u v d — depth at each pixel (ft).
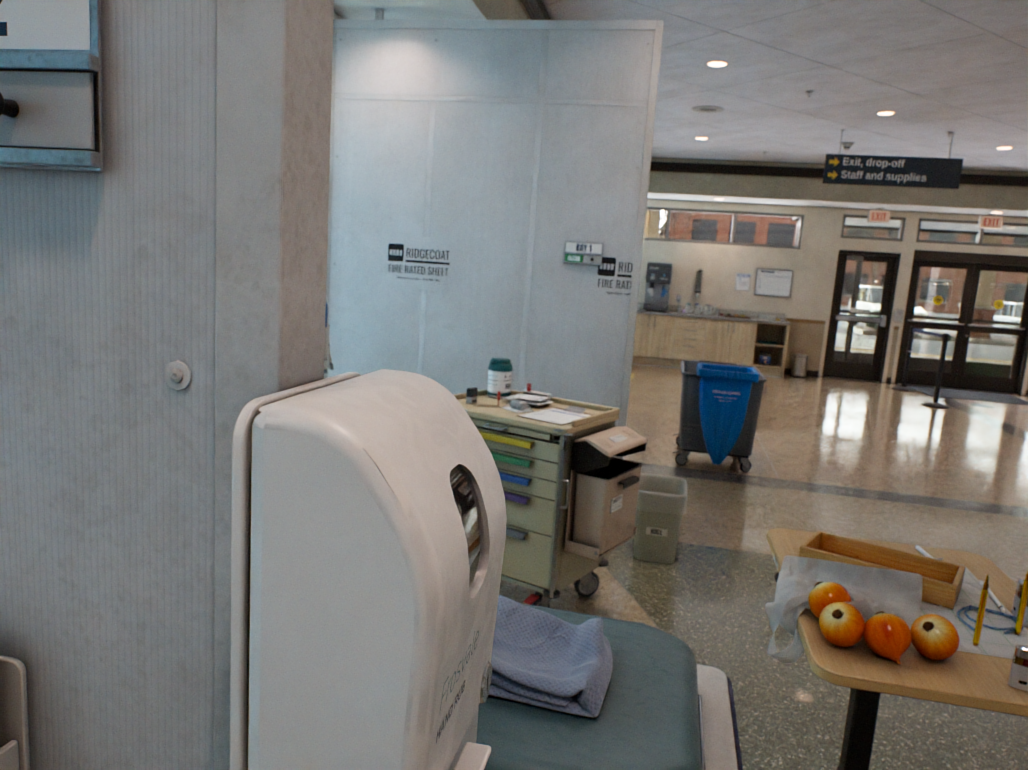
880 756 8.181
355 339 14.293
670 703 4.991
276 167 1.269
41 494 1.473
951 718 9.011
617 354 13.313
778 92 24.539
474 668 1.483
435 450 1.338
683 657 5.612
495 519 1.510
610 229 13.031
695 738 4.694
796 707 9.020
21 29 1.316
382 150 13.660
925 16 16.949
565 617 6.122
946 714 9.090
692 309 41.848
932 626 4.273
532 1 16.304
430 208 13.623
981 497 19.114
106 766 1.537
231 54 1.256
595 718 4.768
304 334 1.397
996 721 9.013
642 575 12.670
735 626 11.030
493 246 13.493
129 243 1.354
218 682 1.442
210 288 1.333
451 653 1.262
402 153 13.590
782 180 38.543
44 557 1.494
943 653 4.239
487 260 13.553
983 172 36.601
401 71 13.380
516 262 13.447
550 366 13.593
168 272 1.346
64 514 1.469
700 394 19.005
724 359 41.272
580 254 13.155
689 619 11.154
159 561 1.438
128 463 1.421
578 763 4.323
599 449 9.934
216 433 1.365
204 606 1.431
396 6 13.161
